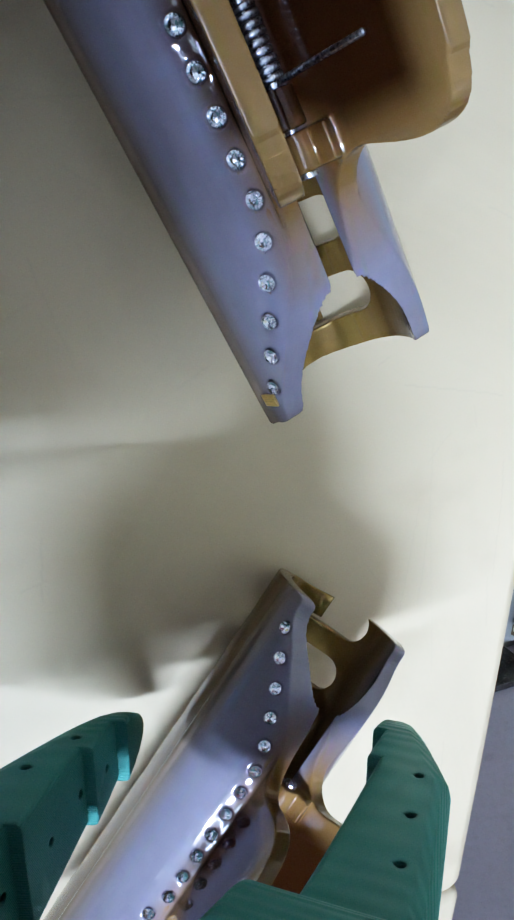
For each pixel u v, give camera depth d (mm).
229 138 69
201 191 73
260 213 74
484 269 126
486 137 116
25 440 96
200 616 122
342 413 122
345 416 122
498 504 151
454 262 122
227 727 106
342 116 68
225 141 69
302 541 127
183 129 69
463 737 178
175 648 122
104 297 94
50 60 80
